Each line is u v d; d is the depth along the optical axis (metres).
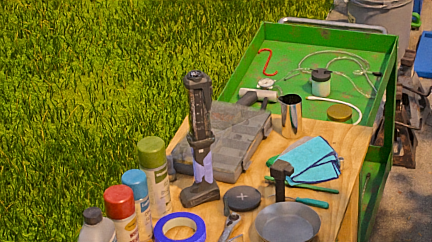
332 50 3.272
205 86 2.160
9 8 4.953
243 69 3.155
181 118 4.021
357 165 2.425
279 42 3.337
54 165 3.735
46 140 3.892
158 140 2.224
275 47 3.311
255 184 2.386
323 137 2.532
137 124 3.963
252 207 2.301
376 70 3.151
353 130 2.550
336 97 3.034
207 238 2.232
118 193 2.071
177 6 4.865
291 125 2.512
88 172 3.727
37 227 3.460
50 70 4.403
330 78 3.016
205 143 2.239
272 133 2.561
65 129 4.022
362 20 4.193
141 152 2.199
